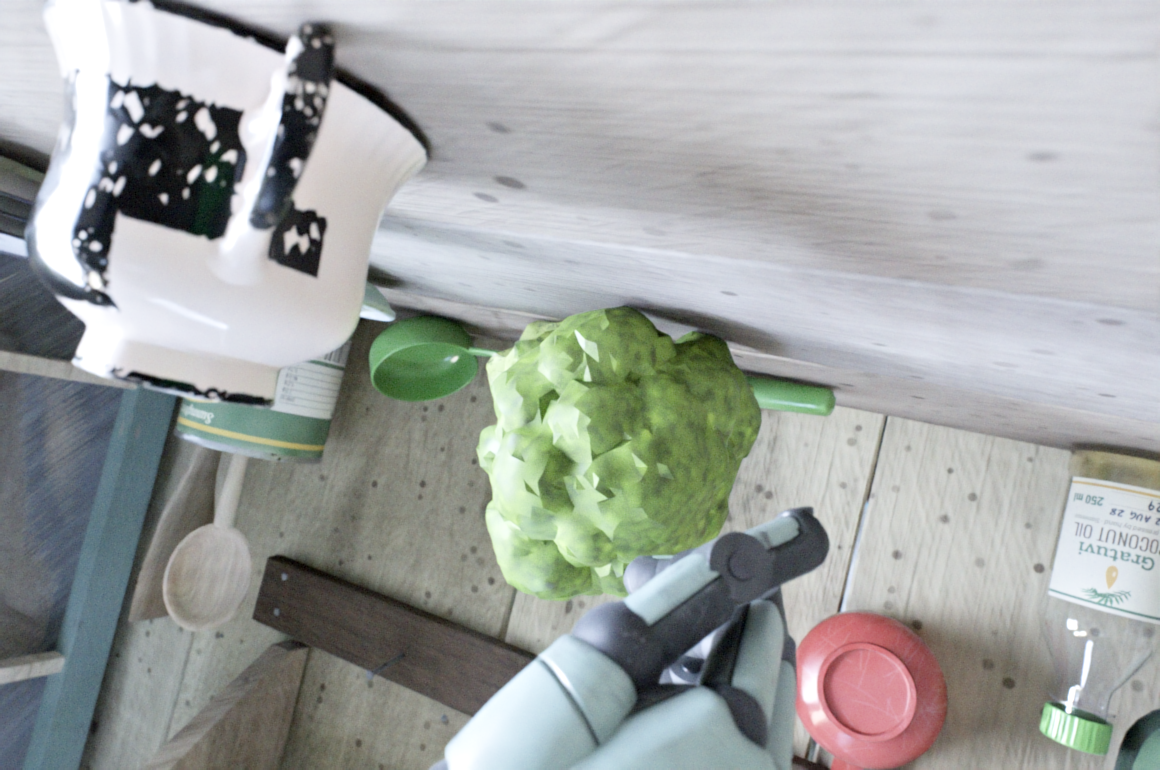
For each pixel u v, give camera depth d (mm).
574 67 128
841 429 538
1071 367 257
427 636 622
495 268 329
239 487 587
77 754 741
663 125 142
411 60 140
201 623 582
